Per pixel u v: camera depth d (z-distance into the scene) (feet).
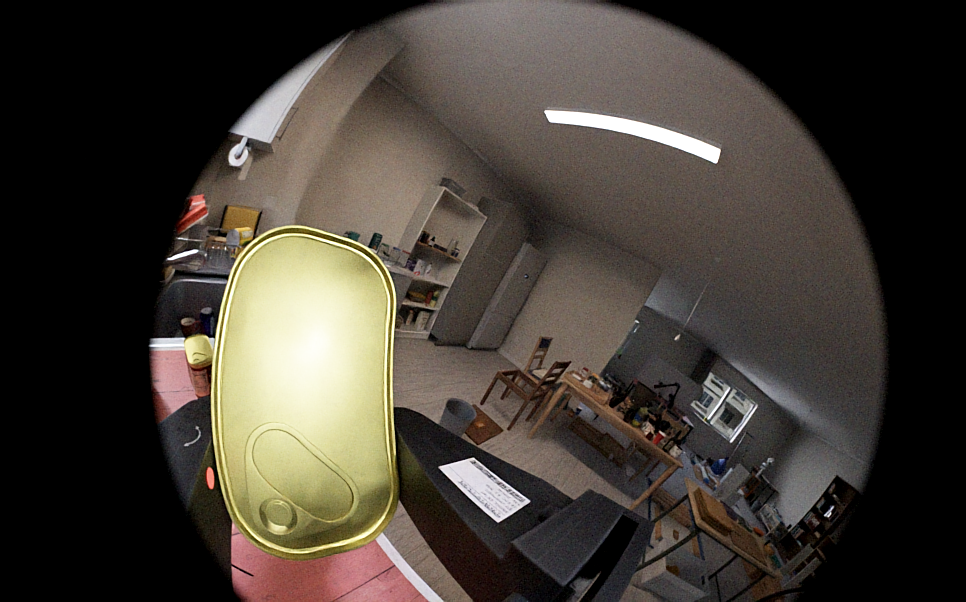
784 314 4.695
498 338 13.175
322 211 4.693
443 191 6.578
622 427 6.265
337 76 1.511
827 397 4.970
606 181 5.716
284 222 2.947
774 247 3.118
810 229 1.816
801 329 4.318
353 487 0.179
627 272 10.681
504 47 1.881
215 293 1.154
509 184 9.411
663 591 3.296
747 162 1.948
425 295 10.136
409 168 5.927
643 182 4.724
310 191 3.999
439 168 6.719
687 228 5.378
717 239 4.745
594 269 11.465
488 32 1.505
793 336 5.028
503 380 7.583
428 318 10.318
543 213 11.876
